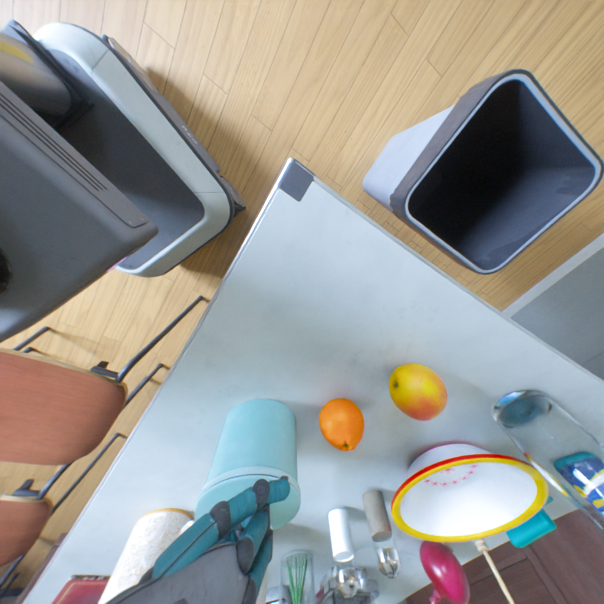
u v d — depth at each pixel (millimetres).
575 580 1513
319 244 233
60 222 318
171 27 705
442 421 372
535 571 1619
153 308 1075
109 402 698
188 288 1045
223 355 286
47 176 297
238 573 158
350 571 396
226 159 841
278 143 830
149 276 801
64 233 324
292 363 300
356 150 858
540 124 482
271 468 253
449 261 1082
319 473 411
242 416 302
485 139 605
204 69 742
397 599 660
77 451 770
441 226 803
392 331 289
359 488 439
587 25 783
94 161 612
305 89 775
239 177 867
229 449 271
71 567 452
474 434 390
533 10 755
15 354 603
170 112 679
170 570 151
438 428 379
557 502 490
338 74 767
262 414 302
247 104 781
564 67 817
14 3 683
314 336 284
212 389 308
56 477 876
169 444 347
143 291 1036
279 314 266
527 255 1098
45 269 343
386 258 245
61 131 580
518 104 472
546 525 425
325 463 400
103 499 384
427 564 496
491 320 292
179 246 727
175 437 342
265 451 266
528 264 1118
